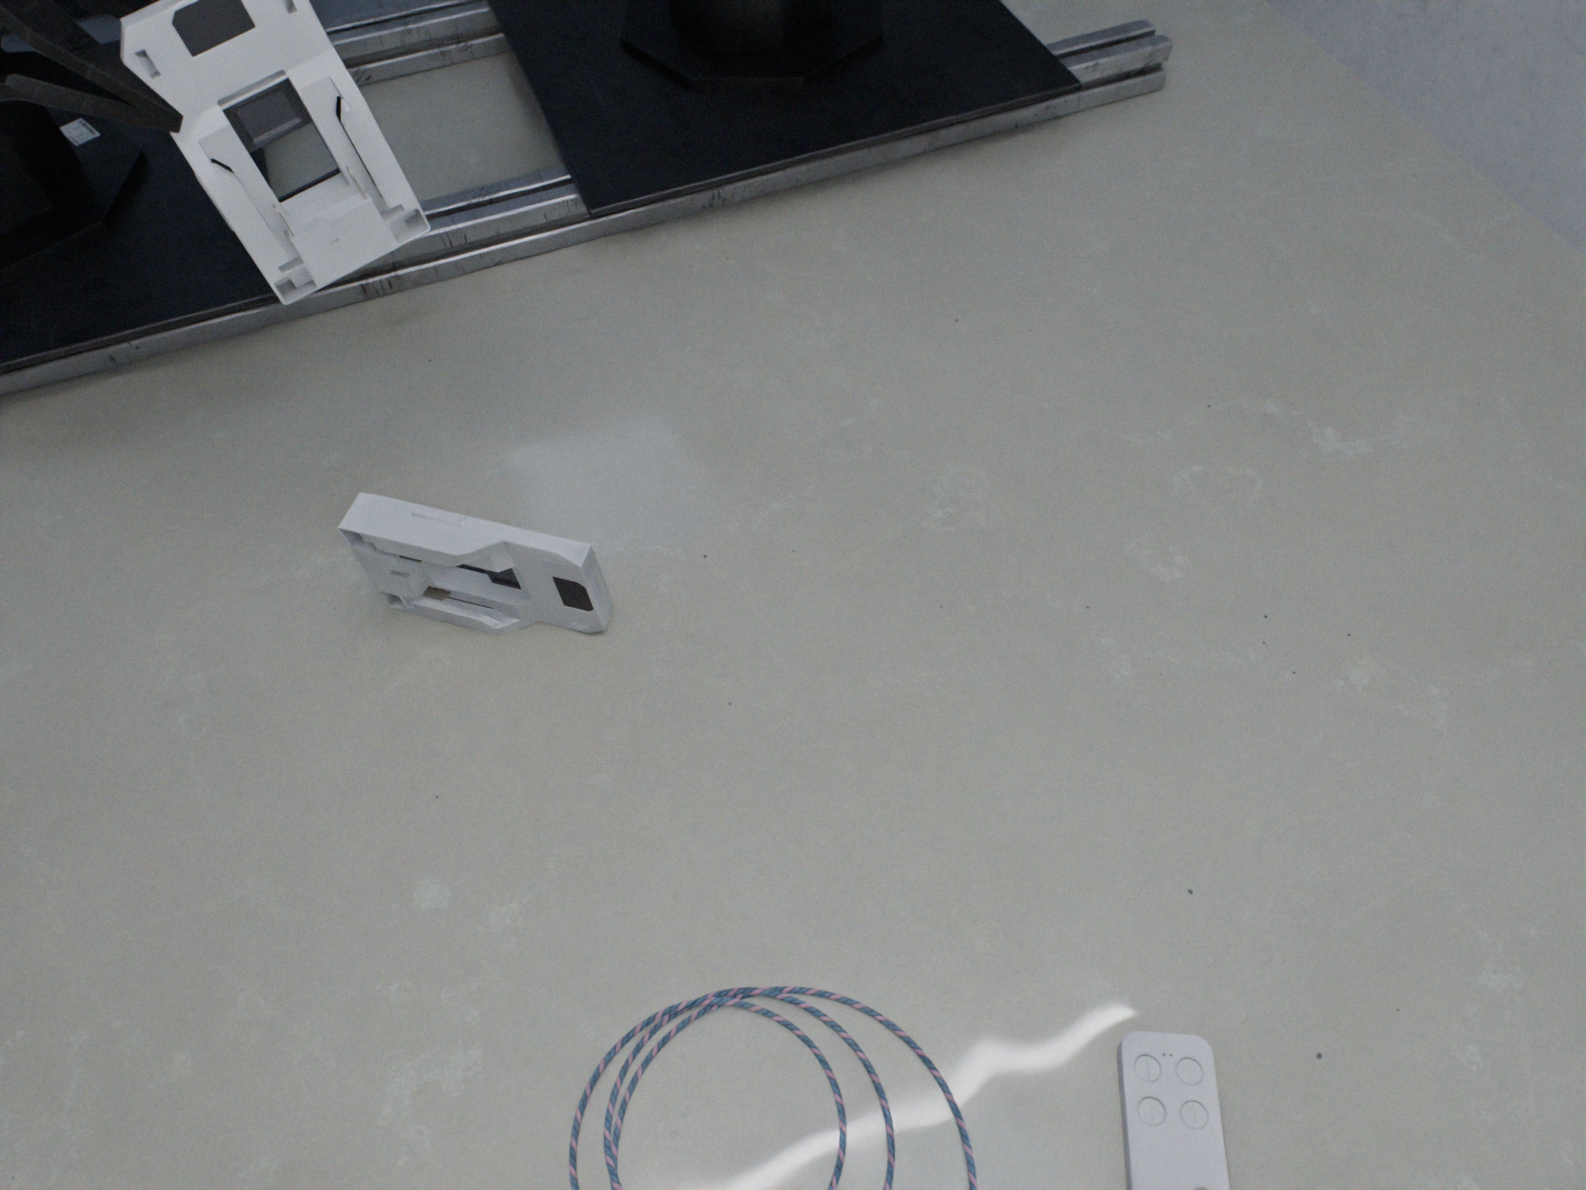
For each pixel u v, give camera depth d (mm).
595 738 630
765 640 663
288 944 570
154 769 629
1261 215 867
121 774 628
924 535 703
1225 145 919
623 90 910
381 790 617
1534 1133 502
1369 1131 504
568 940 566
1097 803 598
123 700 655
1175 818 592
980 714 630
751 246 867
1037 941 558
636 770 618
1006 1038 532
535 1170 507
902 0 974
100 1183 510
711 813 602
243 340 827
